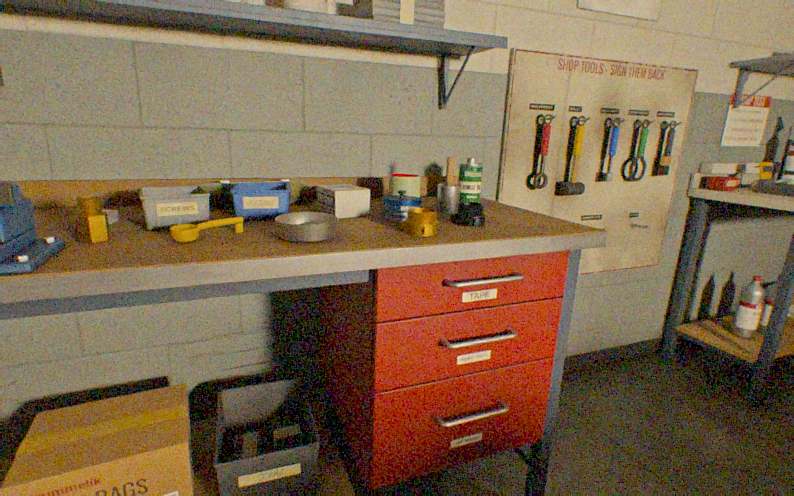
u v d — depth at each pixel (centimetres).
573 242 98.0
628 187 182.8
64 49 104.4
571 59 155.9
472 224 101.1
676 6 170.3
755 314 197.3
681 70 176.9
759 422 171.6
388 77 135.3
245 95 121.6
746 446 157.9
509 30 146.5
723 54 186.6
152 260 69.1
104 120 111.0
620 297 202.3
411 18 113.2
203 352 135.9
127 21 107.6
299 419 134.0
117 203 114.8
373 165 140.9
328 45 126.4
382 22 108.9
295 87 126.0
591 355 204.6
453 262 91.0
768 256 239.2
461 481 138.2
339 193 104.7
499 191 159.4
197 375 137.1
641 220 190.9
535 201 166.4
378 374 91.3
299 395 132.1
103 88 109.2
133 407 109.0
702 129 193.7
